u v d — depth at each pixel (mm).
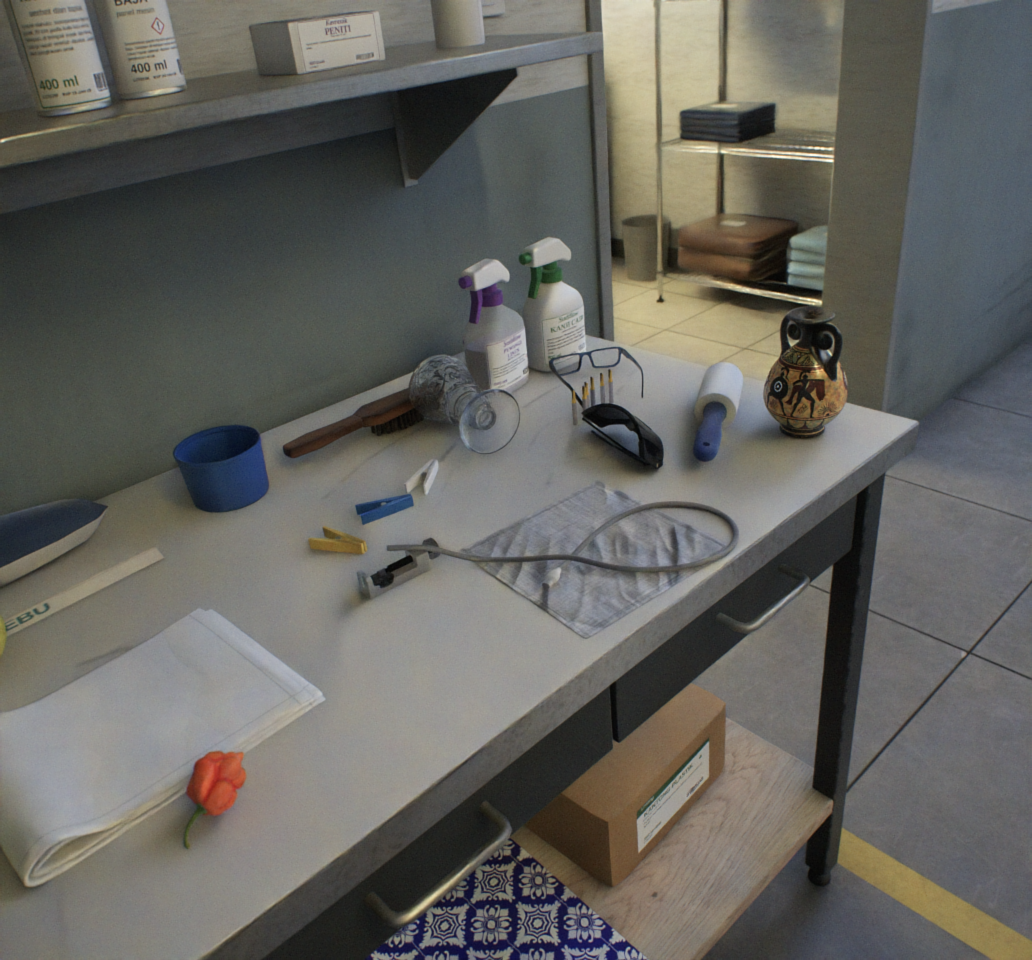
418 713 744
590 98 1496
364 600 888
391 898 732
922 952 1395
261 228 1174
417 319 1392
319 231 1232
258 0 1082
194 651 823
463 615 853
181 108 789
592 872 1310
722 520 955
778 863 1314
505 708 740
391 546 911
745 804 1403
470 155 1367
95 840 652
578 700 777
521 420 1216
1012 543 2294
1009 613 2063
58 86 798
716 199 4203
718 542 918
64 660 850
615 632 811
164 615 898
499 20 1328
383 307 1342
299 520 1036
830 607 1241
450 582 901
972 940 1402
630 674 883
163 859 641
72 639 877
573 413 1177
